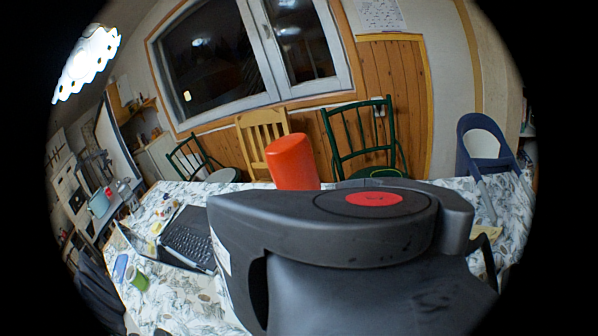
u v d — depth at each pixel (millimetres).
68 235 793
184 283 404
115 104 1498
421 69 808
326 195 63
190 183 933
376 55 874
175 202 740
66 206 900
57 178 735
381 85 973
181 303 340
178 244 534
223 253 66
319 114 1215
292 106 1235
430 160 1111
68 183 1032
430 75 812
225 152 1660
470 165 403
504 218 198
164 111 1601
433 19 553
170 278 421
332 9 778
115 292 450
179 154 1885
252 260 52
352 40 867
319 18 837
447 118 911
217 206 64
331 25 839
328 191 68
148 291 366
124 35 919
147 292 362
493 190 295
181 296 361
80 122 1569
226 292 79
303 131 1323
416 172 1213
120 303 429
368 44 850
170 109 1554
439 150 1060
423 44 698
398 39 753
